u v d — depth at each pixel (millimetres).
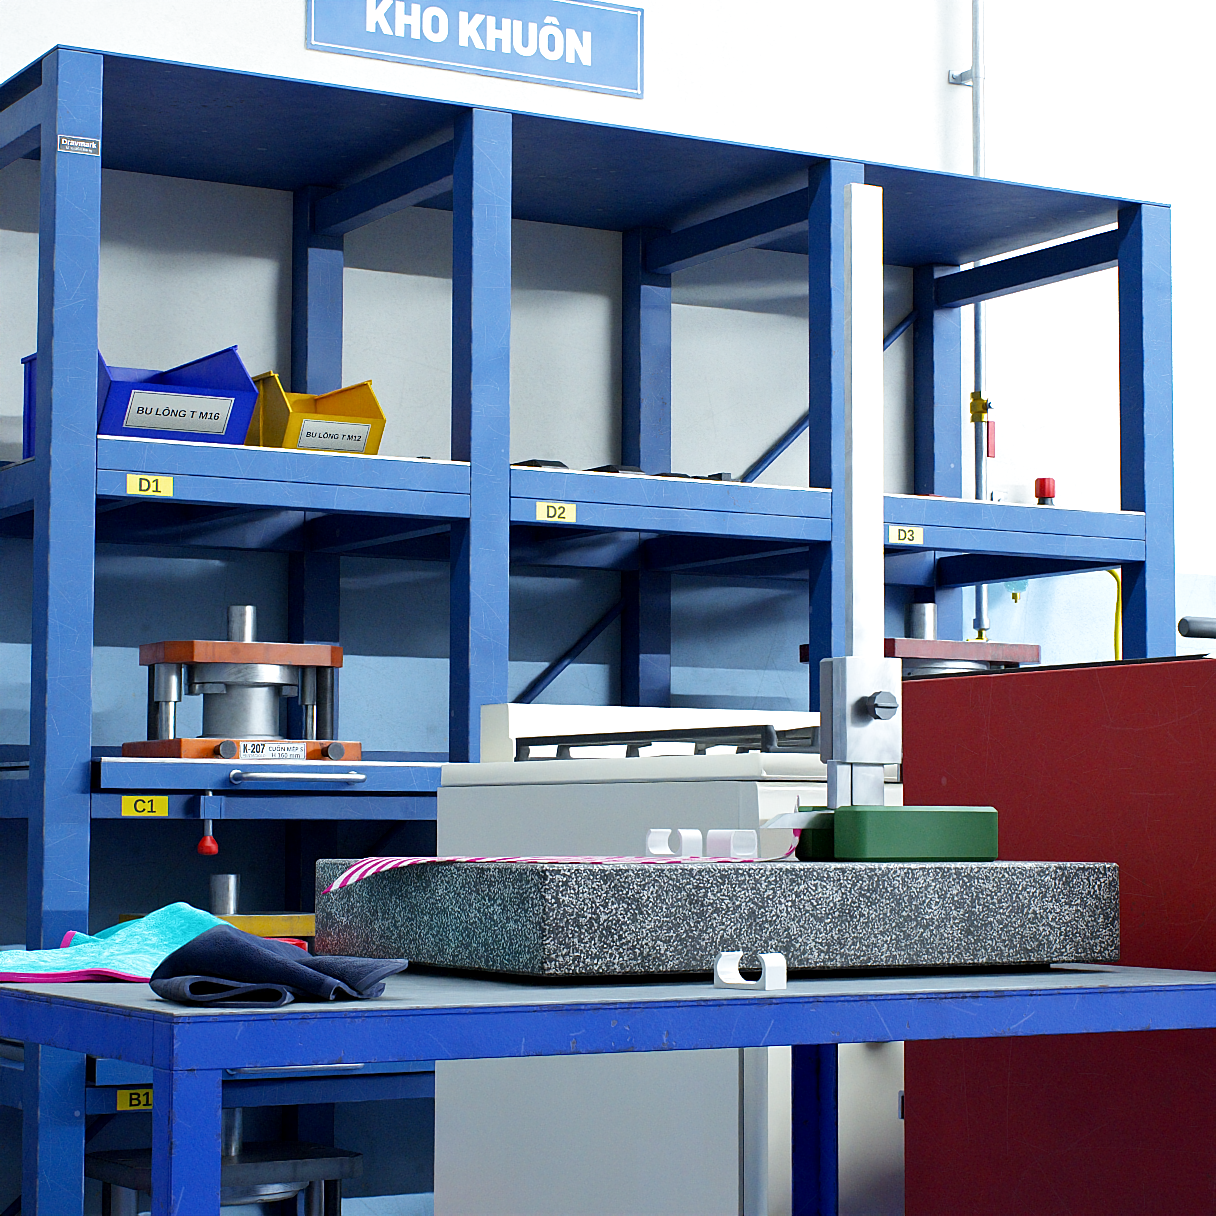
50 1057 3484
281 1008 1367
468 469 3821
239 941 1426
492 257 3859
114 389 3625
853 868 1649
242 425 3734
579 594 4586
